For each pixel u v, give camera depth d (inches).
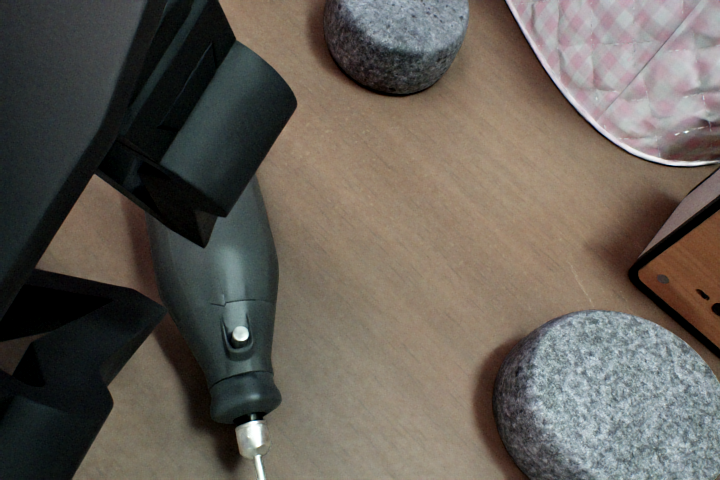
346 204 10.22
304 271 9.42
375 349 9.08
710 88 10.88
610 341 8.65
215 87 3.24
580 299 10.43
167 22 2.63
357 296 9.43
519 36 13.54
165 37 2.68
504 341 9.67
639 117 11.86
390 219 10.29
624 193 11.93
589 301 10.45
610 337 8.69
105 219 9.05
